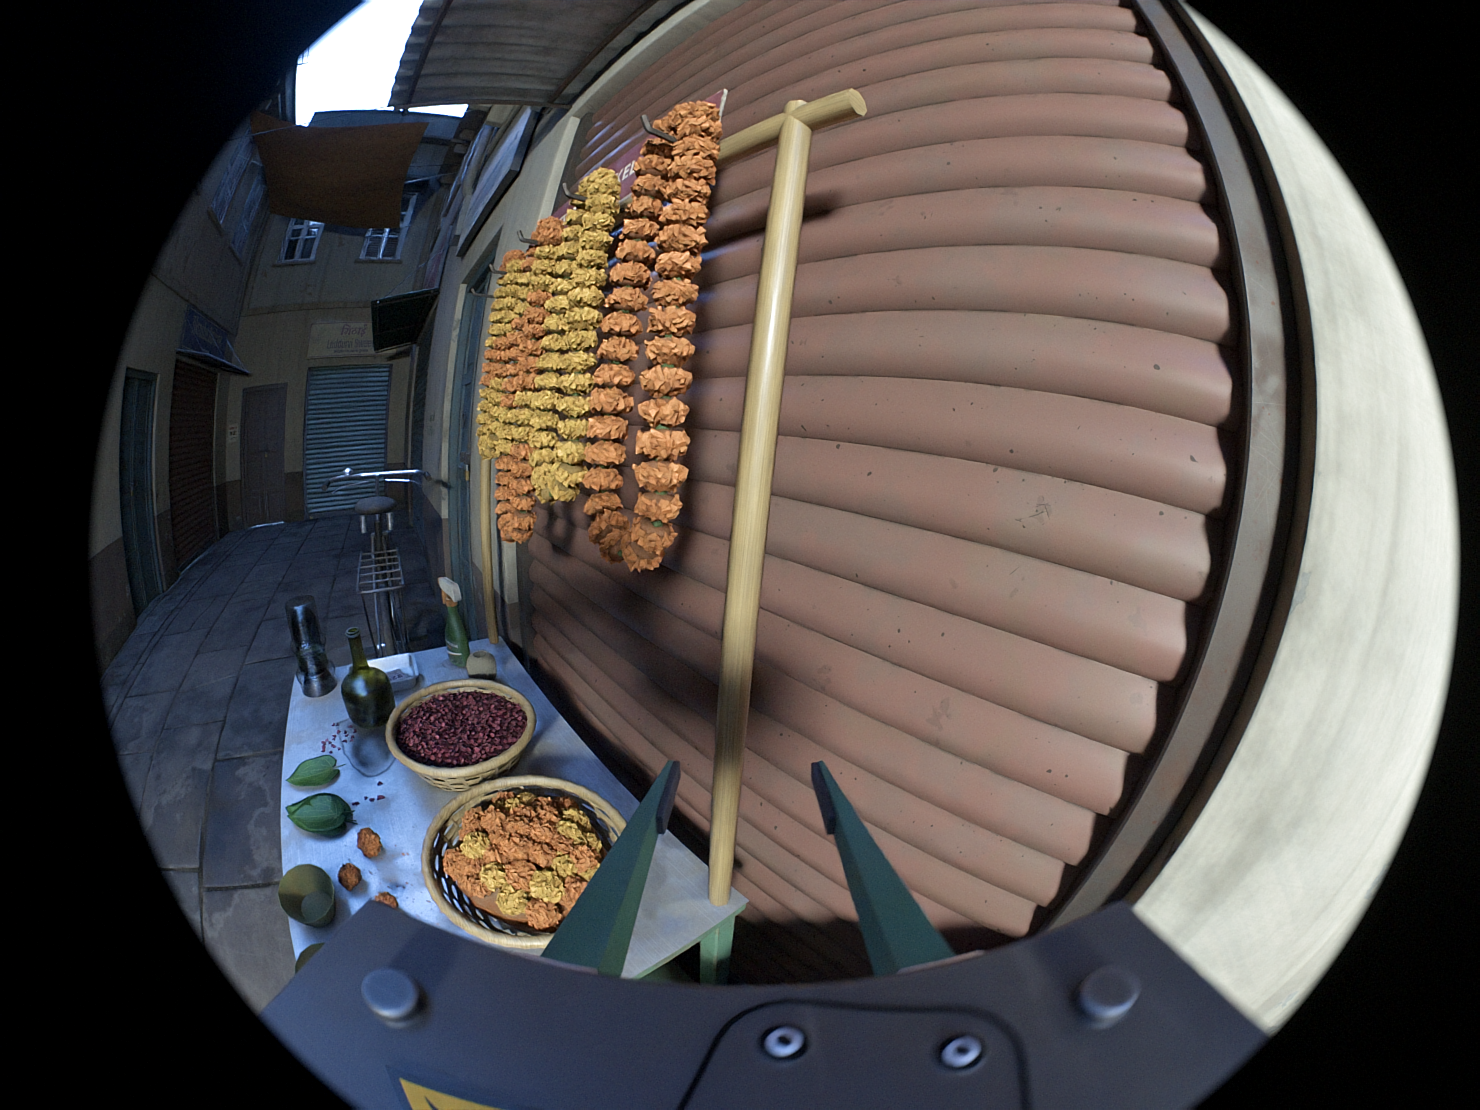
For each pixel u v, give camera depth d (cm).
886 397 44.4
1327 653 13.8
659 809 10.1
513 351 63.0
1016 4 19.0
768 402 36.7
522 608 122.3
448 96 55.4
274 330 301.1
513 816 47.2
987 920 39.8
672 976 69.9
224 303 175.7
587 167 87.5
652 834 9.3
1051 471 35.0
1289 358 15.5
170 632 99.2
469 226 155.5
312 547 333.3
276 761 92.3
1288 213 9.2
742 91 49.2
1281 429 17.5
